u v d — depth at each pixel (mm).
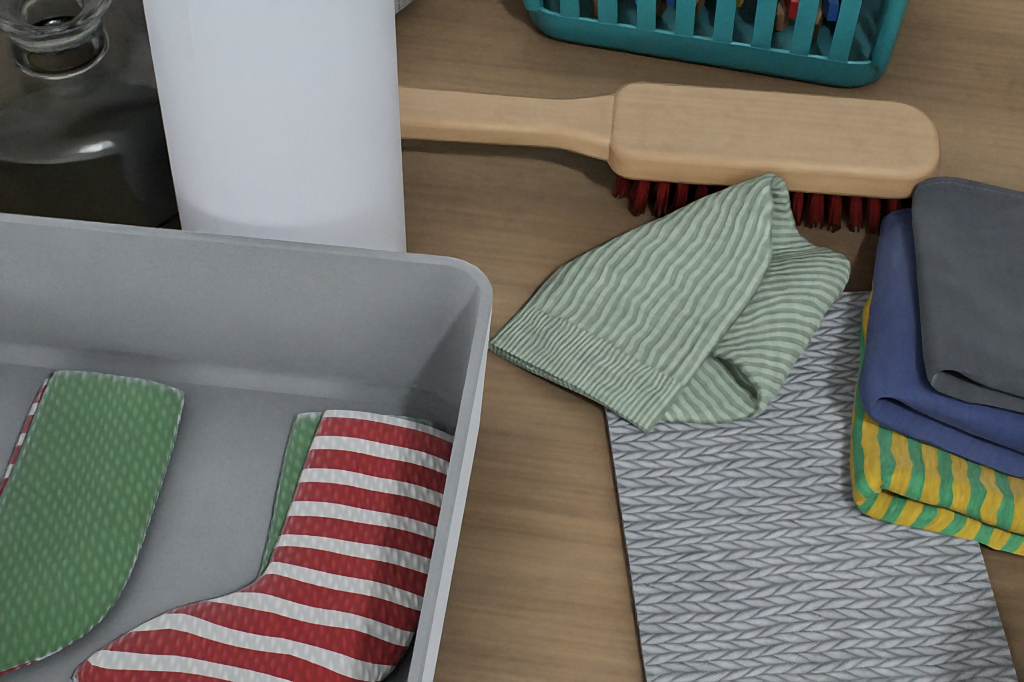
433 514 654
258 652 613
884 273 708
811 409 694
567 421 694
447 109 748
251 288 668
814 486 671
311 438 676
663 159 733
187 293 674
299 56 609
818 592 642
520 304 731
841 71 804
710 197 727
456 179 775
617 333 704
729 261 713
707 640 629
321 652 614
